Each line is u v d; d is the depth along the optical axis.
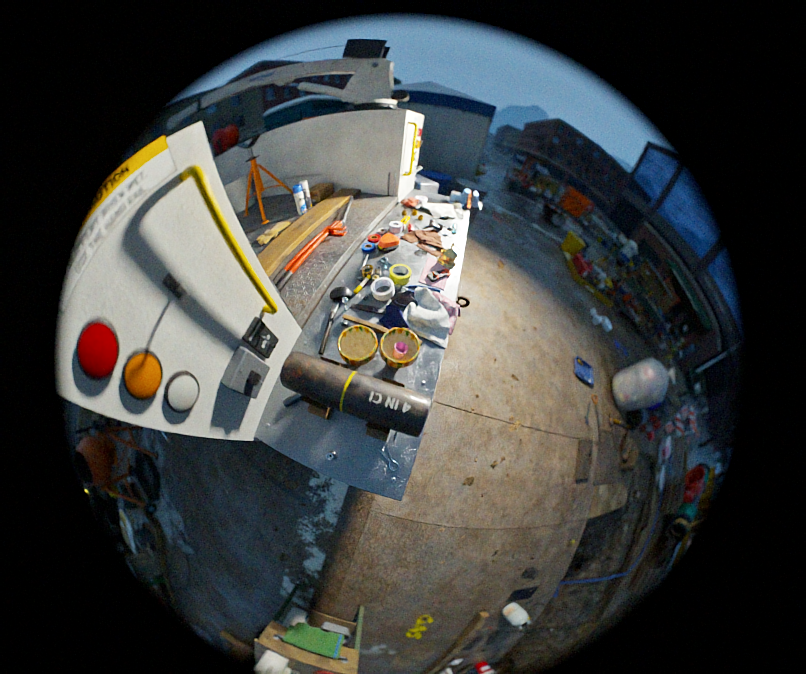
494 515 1.132
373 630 0.522
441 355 0.754
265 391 0.604
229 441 1.169
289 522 0.994
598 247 4.167
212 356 0.337
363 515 1.103
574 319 2.065
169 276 0.161
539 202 4.602
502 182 4.866
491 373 1.619
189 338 0.255
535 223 3.312
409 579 0.871
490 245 2.444
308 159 0.933
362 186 1.172
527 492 1.207
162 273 0.143
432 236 1.061
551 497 1.171
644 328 2.650
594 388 1.659
